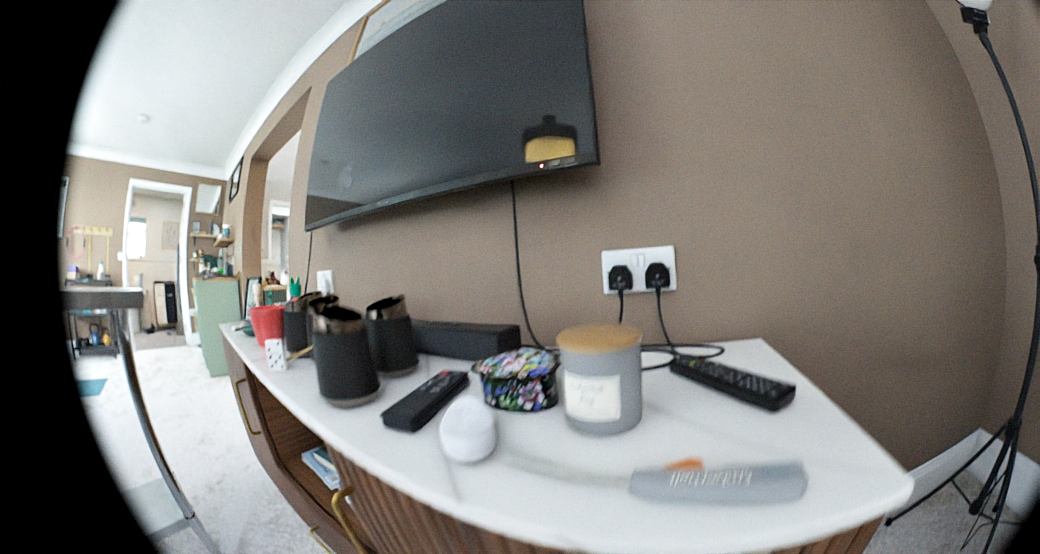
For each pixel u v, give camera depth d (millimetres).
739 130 534
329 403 252
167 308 1402
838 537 80
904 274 405
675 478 154
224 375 1128
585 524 136
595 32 629
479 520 144
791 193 500
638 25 599
